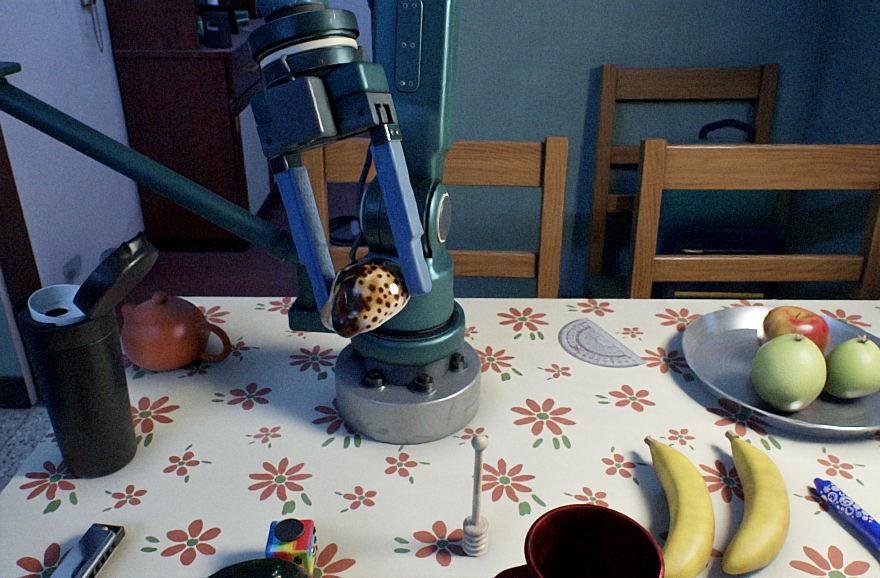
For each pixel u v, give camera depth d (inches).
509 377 31.71
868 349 29.13
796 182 41.73
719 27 62.62
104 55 100.67
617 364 32.68
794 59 63.76
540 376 31.79
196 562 22.52
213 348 33.70
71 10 91.57
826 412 29.46
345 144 41.80
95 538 22.40
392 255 26.50
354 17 18.16
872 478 26.09
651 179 41.17
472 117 65.96
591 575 21.26
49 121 26.81
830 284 62.16
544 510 24.59
